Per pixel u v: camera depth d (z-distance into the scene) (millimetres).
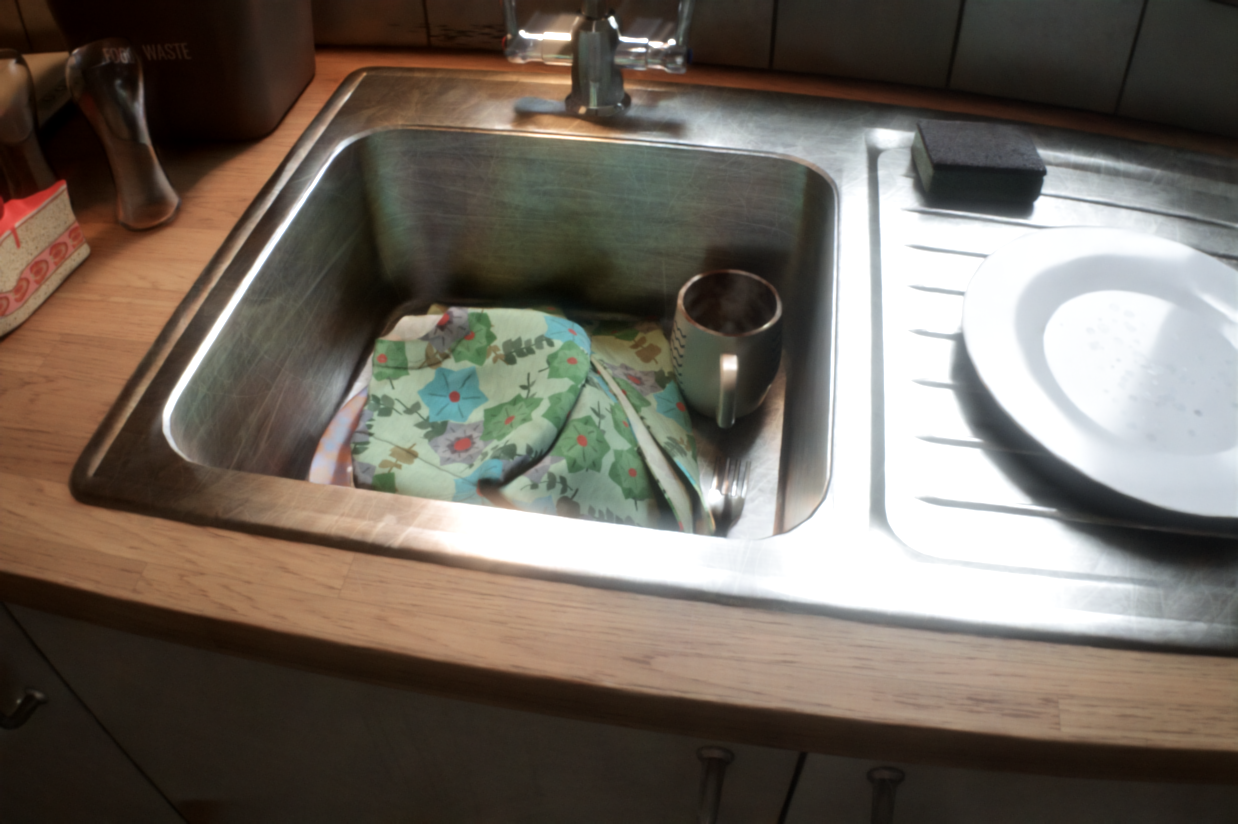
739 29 831
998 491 539
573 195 816
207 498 534
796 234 793
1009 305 620
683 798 589
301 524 521
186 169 770
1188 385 580
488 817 671
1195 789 495
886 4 788
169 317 644
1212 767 431
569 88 832
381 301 885
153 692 632
